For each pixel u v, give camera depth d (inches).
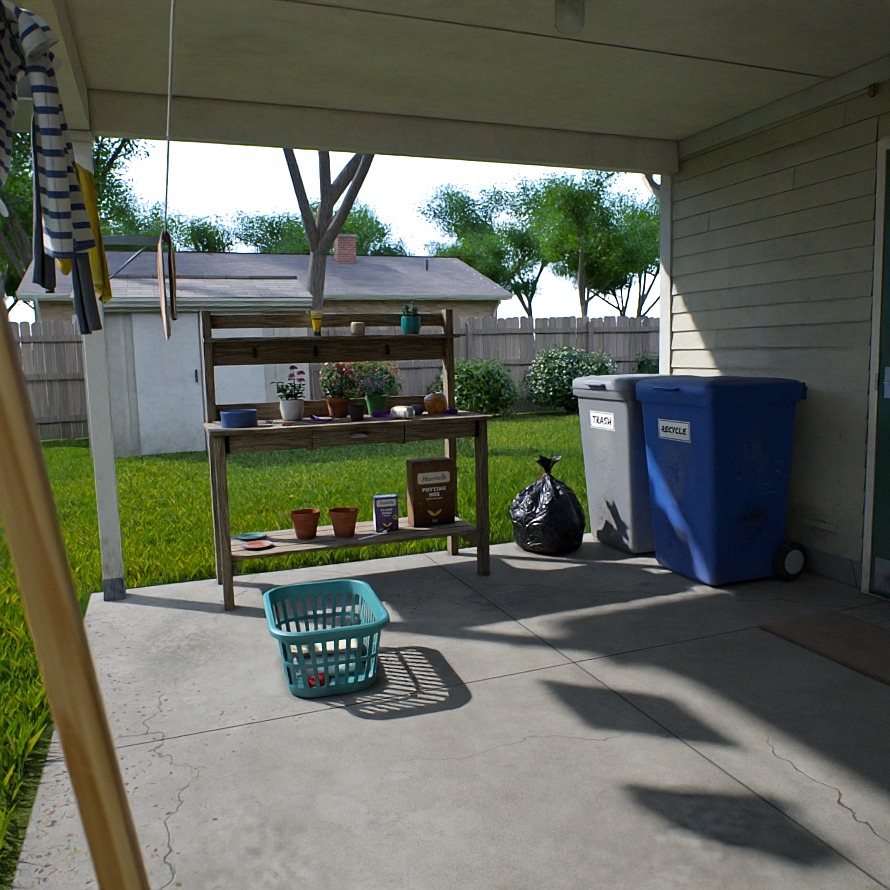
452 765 85.69
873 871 66.13
